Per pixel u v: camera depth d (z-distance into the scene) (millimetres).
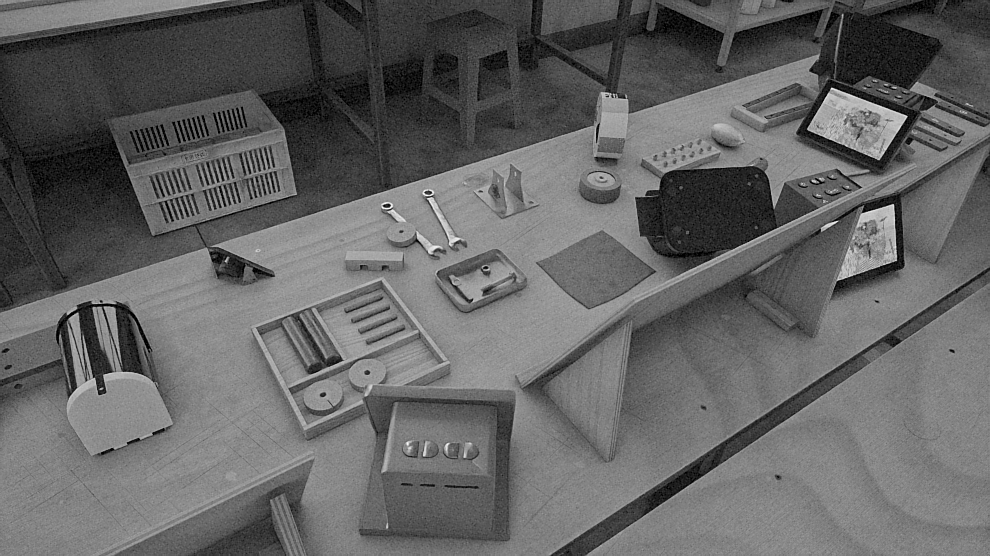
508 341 933
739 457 805
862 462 806
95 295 970
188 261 1034
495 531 707
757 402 869
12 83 2307
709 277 740
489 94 3238
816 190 1050
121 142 2410
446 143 2876
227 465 770
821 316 939
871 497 771
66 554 686
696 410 855
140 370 758
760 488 774
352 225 1118
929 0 4535
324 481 759
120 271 2187
